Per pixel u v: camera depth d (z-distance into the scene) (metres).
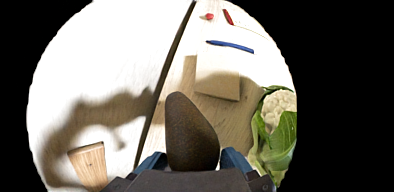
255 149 0.084
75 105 0.100
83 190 0.141
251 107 0.119
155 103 0.310
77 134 0.118
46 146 0.052
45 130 0.051
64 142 0.092
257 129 0.067
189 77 0.182
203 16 0.121
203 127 0.076
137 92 0.218
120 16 0.072
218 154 0.067
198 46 0.157
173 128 0.083
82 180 0.124
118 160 0.261
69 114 0.094
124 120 0.222
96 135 0.161
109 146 0.207
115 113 0.188
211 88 0.139
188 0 0.115
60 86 0.064
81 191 0.133
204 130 0.074
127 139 0.263
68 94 0.082
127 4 0.056
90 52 0.081
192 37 0.158
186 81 0.186
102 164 0.179
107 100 0.156
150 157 0.081
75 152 0.108
